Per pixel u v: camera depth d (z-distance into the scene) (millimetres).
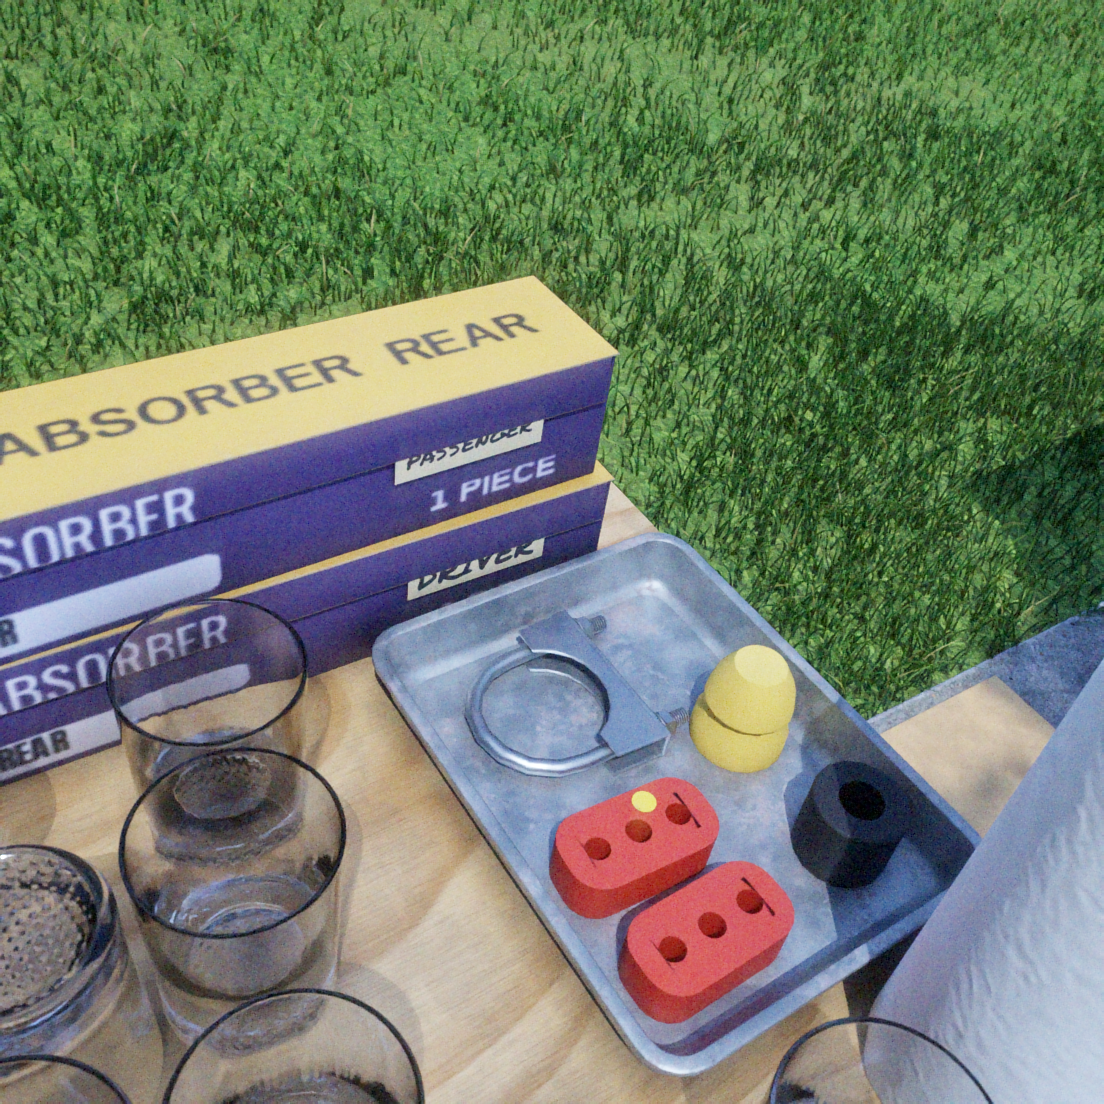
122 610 515
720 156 2803
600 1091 477
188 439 496
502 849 515
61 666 514
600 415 616
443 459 566
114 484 469
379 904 526
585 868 519
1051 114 3357
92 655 520
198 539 513
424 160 2650
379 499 562
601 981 475
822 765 612
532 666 636
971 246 2610
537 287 626
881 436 1994
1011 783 1497
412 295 2185
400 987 498
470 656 636
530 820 565
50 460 475
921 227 2670
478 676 612
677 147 2824
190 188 2343
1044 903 365
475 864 548
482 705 601
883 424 2027
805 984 485
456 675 627
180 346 1994
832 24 3614
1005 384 2156
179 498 489
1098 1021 357
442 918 525
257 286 2155
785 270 2423
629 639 662
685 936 500
